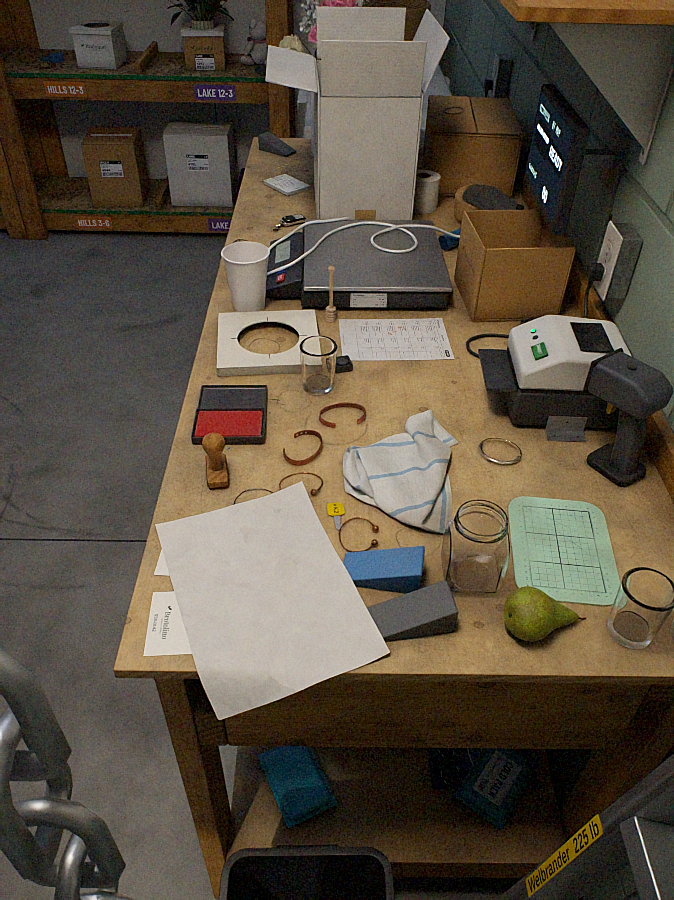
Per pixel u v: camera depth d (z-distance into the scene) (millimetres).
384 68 1438
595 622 863
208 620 853
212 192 3480
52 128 3617
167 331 2926
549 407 1105
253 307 1369
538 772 1393
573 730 953
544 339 1100
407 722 939
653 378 962
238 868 1098
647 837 686
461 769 1392
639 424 994
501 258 1292
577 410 1107
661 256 1114
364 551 920
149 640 831
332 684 878
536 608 810
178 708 915
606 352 1072
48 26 3356
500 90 2098
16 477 2267
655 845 684
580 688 884
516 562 928
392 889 1056
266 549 937
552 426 1127
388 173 1589
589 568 923
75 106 3587
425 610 836
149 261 3381
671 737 966
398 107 1499
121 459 2340
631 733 1030
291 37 1882
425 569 919
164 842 1471
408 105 1498
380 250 1474
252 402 1169
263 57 3188
